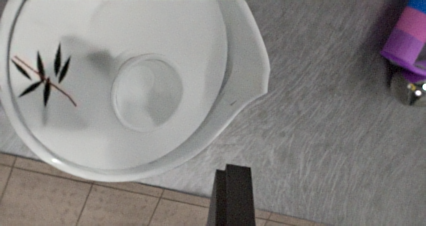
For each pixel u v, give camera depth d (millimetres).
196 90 201
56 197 1292
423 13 294
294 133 317
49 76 174
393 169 375
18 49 168
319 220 362
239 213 87
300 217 352
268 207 334
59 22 168
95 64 176
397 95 324
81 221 1353
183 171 292
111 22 173
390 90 339
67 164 195
